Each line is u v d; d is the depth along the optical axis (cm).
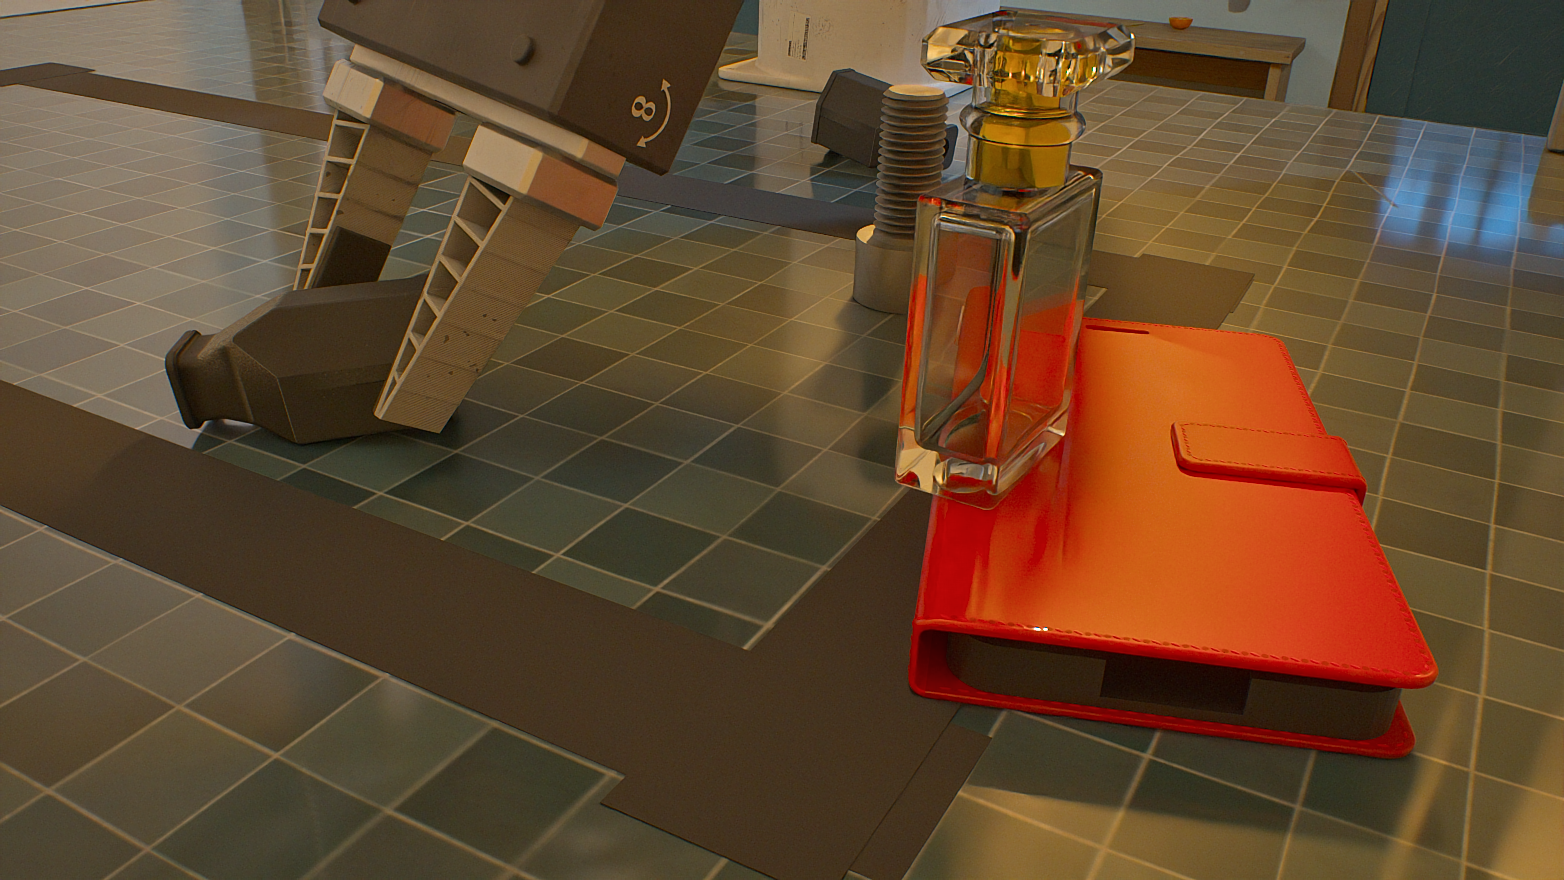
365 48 32.5
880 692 22.4
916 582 25.7
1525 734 22.0
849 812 19.7
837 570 26.0
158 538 26.1
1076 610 22.0
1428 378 36.4
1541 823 20.0
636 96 26.4
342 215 31.4
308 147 55.5
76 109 60.8
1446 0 375.3
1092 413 29.4
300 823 19.1
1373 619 22.1
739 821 19.4
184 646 22.9
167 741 20.6
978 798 20.1
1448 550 27.6
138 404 31.8
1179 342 33.6
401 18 29.4
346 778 20.0
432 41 28.4
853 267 43.4
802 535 27.2
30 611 23.7
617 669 22.8
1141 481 26.4
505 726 21.3
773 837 19.2
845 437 31.6
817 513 28.1
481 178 27.3
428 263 42.2
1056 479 26.4
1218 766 21.0
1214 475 26.8
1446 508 29.4
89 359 34.2
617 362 35.3
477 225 28.3
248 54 74.8
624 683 22.4
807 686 22.5
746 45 83.3
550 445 30.6
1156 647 21.1
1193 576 23.1
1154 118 67.3
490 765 20.4
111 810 19.2
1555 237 50.0
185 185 49.6
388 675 22.4
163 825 18.9
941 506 25.3
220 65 71.6
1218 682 22.6
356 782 19.9
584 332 37.2
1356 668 20.7
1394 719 22.0
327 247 31.5
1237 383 31.3
